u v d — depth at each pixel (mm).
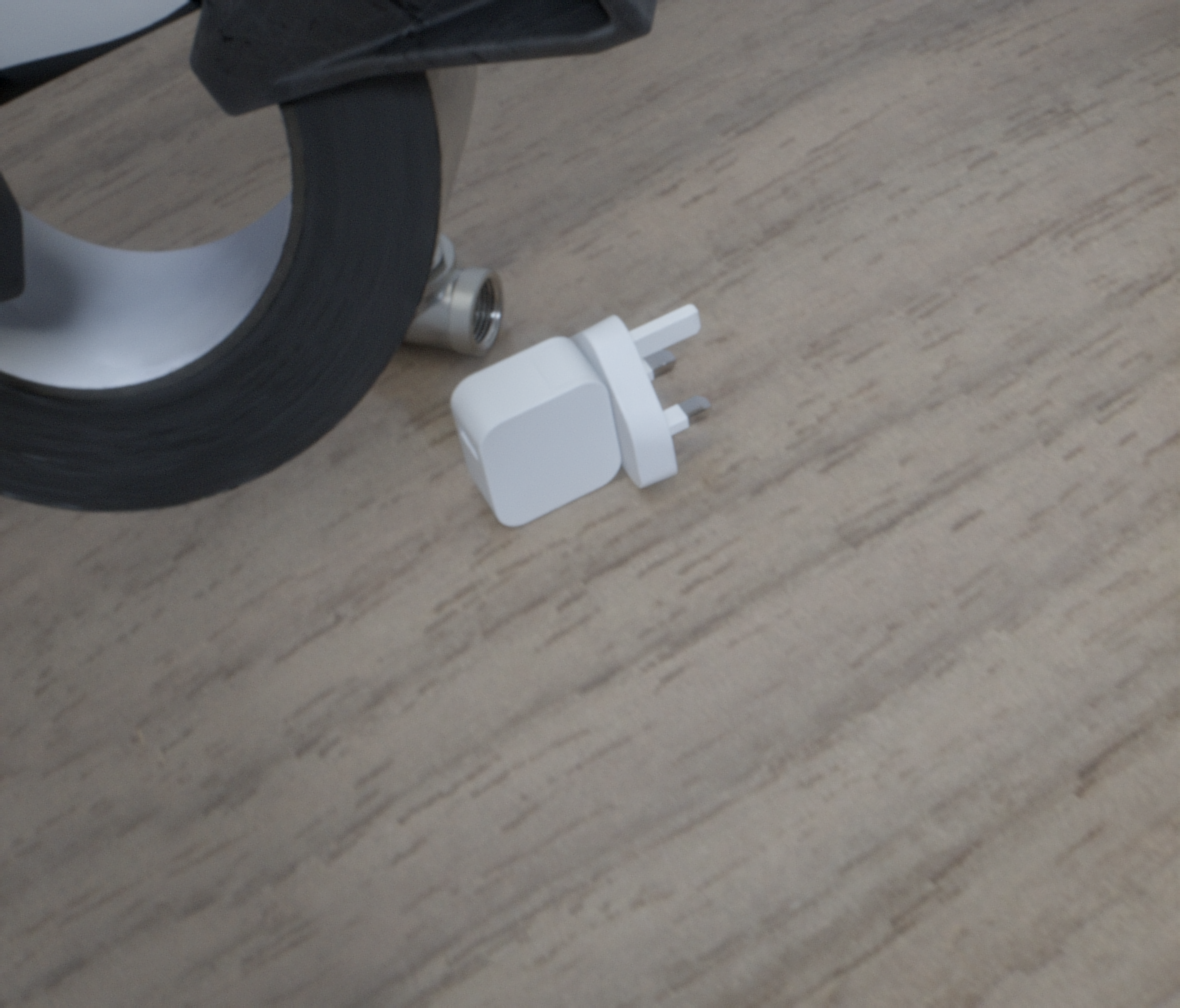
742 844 556
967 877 553
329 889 541
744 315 676
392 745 570
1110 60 760
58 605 595
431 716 577
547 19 291
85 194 709
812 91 746
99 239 694
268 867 544
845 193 713
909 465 639
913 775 572
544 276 685
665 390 655
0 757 560
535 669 588
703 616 602
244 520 618
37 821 548
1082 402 657
